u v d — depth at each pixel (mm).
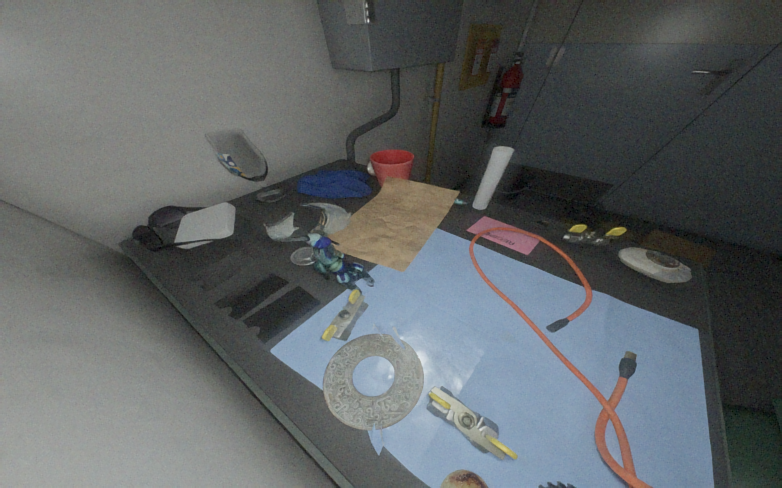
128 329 247
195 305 331
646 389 249
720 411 240
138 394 178
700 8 903
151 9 334
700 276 366
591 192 1648
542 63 1270
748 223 1313
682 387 250
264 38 446
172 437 163
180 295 344
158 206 475
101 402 153
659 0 938
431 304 328
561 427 224
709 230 1439
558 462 206
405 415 229
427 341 289
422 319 311
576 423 225
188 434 174
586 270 376
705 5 893
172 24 355
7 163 320
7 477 96
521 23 1135
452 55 699
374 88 706
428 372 263
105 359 189
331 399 240
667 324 305
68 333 188
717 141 1141
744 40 904
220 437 192
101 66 330
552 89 1332
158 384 202
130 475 126
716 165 1206
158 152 428
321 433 223
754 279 1214
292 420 231
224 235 407
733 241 1415
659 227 1546
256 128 527
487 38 983
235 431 211
